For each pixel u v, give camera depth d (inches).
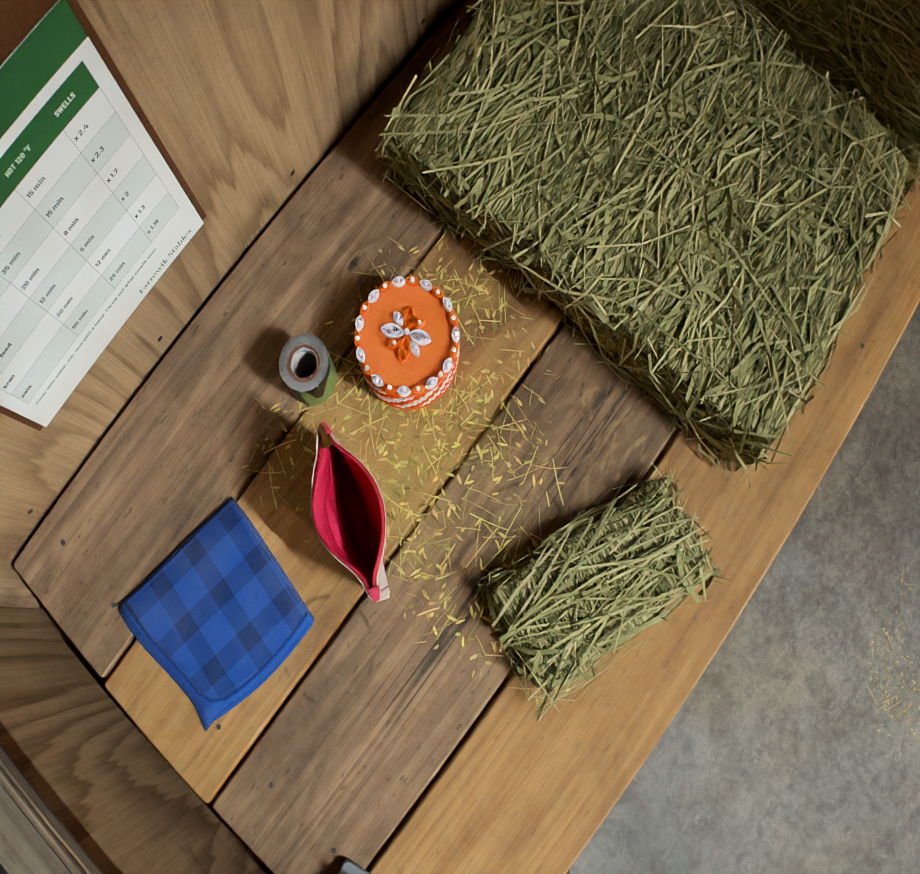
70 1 15.61
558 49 27.79
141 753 30.37
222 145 24.80
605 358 29.09
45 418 24.59
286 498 28.43
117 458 28.71
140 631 27.36
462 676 27.37
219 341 29.47
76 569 28.00
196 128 23.04
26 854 17.46
